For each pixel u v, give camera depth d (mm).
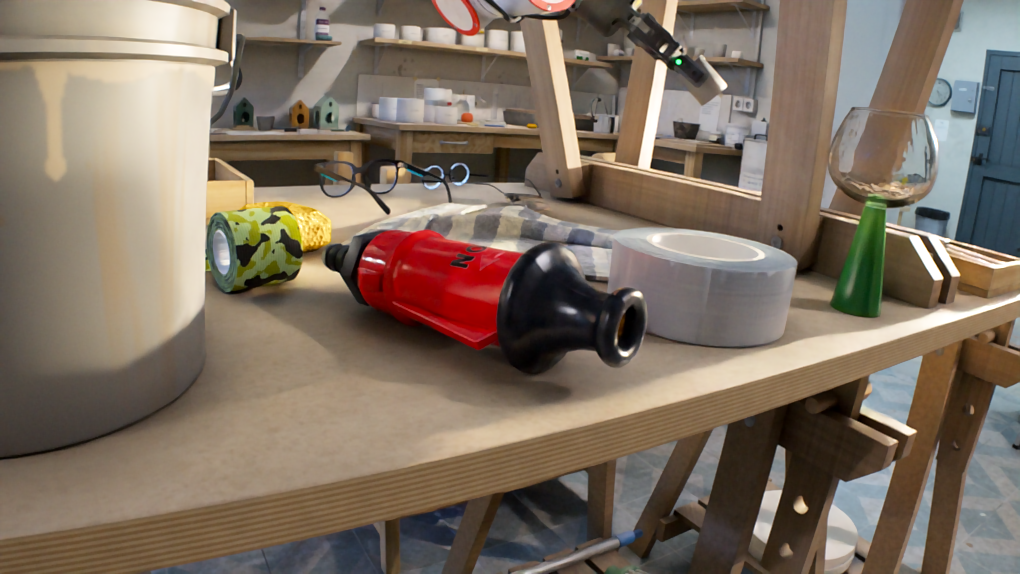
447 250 356
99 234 214
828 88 531
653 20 718
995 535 1521
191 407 271
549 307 310
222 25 270
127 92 209
